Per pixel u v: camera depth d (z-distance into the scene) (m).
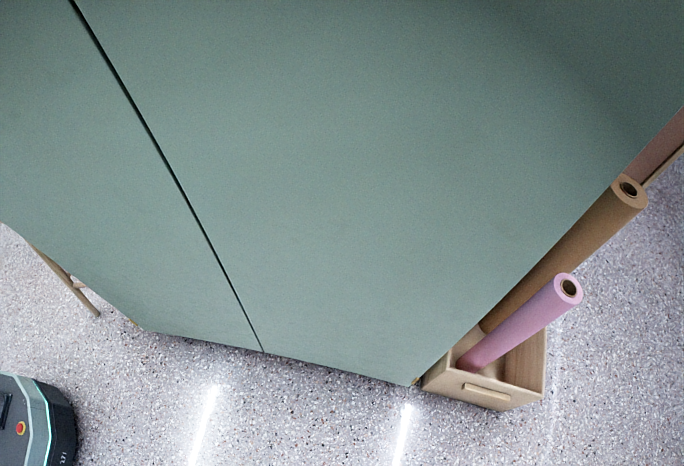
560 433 0.755
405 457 0.896
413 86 0.152
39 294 1.411
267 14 0.131
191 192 0.356
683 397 0.598
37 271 1.447
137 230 0.474
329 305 0.556
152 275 0.638
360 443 0.939
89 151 0.304
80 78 0.201
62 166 0.336
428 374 0.842
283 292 0.563
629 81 0.074
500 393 0.687
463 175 0.208
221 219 0.400
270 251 0.446
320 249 0.404
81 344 1.278
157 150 0.293
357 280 0.447
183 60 0.179
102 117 0.250
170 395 1.129
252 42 0.155
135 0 0.129
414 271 0.373
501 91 0.125
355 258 0.396
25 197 0.416
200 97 0.215
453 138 0.179
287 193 0.317
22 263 1.502
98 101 0.229
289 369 1.027
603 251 0.738
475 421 0.846
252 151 0.269
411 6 0.100
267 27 0.141
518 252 0.257
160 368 1.154
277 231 0.394
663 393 0.630
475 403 0.838
